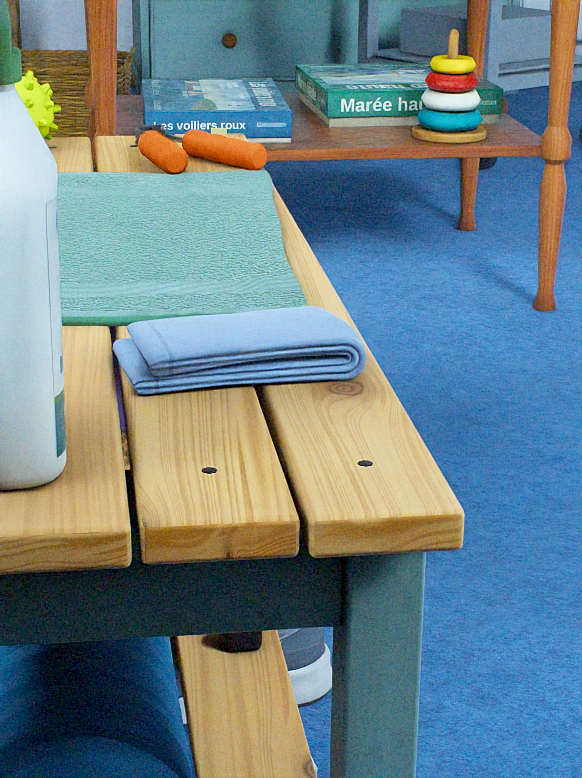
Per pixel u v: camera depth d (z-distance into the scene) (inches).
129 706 34.82
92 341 37.29
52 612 30.12
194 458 30.59
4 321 27.67
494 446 78.26
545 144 96.24
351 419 32.67
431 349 92.41
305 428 32.16
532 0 180.76
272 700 44.46
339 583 30.79
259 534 28.12
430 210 125.09
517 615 61.69
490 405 83.72
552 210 97.46
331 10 156.06
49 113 57.22
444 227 119.96
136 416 32.68
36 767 32.32
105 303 39.49
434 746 52.92
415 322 97.32
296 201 127.47
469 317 98.42
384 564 30.39
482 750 52.73
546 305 99.72
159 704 36.16
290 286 41.01
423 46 145.00
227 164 55.92
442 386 86.43
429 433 79.81
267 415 33.85
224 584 30.44
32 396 28.32
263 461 30.49
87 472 29.88
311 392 34.17
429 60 142.94
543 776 51.34
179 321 35.93
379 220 121.80
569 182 135.33
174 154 53.24
